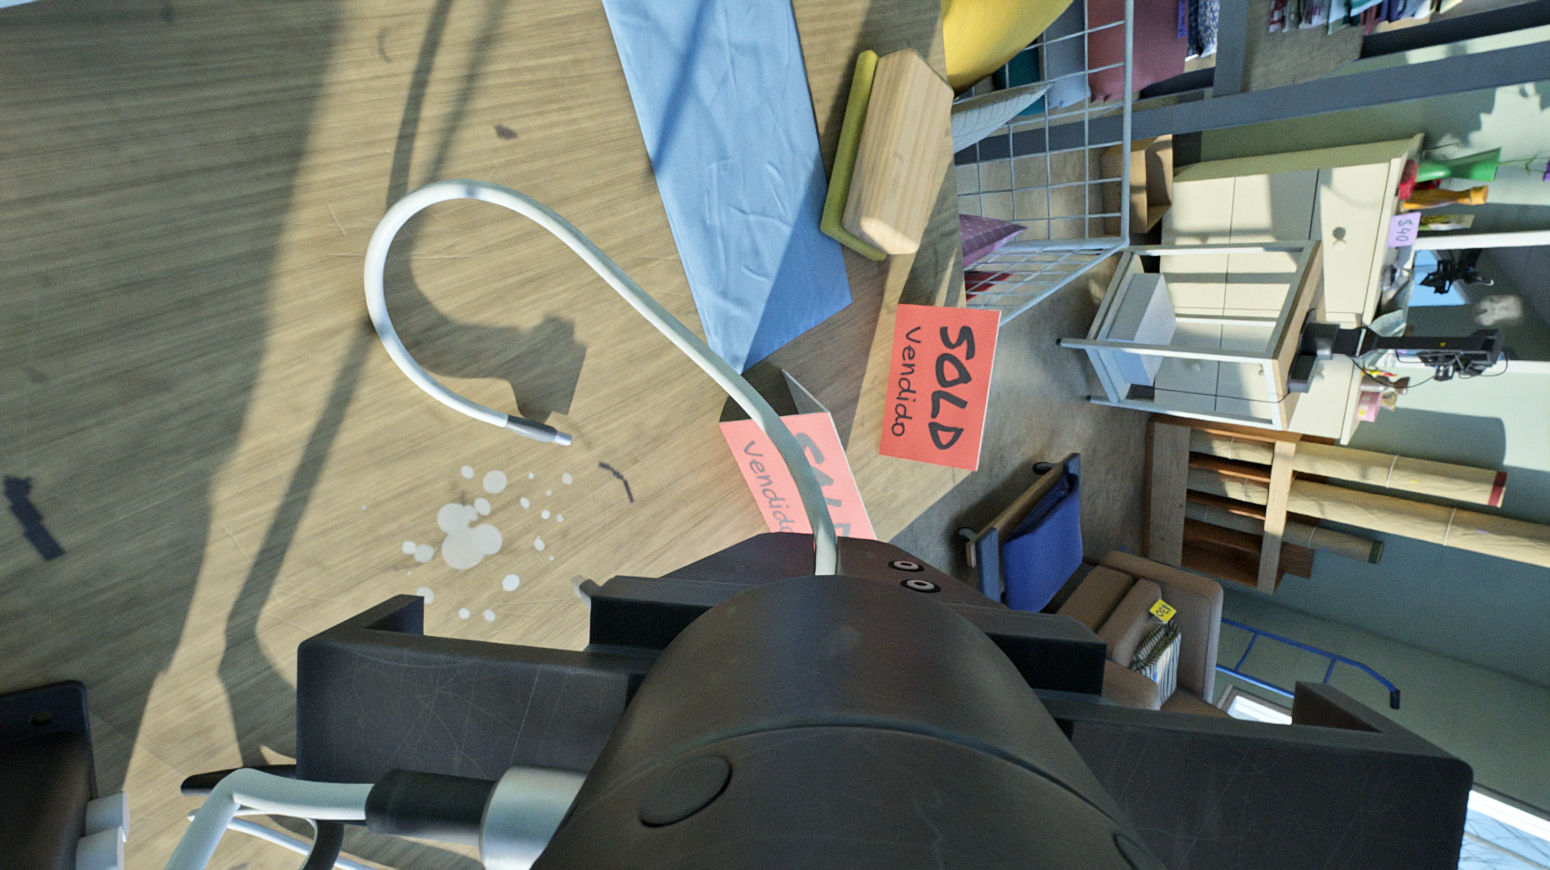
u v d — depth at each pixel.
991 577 2.247
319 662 0.089
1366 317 2.380
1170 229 2.739
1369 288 2.339
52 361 0.201
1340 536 3.033
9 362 0.195
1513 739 2.658
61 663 0.215
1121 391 2.702
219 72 0.213
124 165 0.203
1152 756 0.079
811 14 0.365
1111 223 2.614
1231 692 3.135
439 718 0.088
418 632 0.107
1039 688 0.091
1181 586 2.685
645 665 0.087
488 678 0.087
